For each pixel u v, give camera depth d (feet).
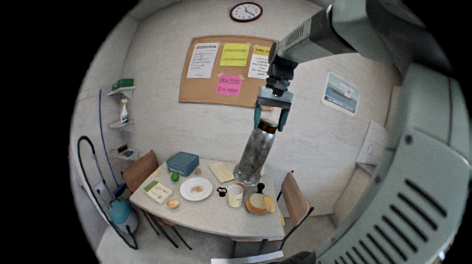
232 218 1.604
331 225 4.300
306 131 3.031
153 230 2.112
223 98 2.404
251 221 1.639
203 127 2.667
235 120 2.711
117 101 1.361
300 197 2.183
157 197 1.310
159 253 1.568
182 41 1.486
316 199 4.280
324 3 1.075
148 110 2.104
